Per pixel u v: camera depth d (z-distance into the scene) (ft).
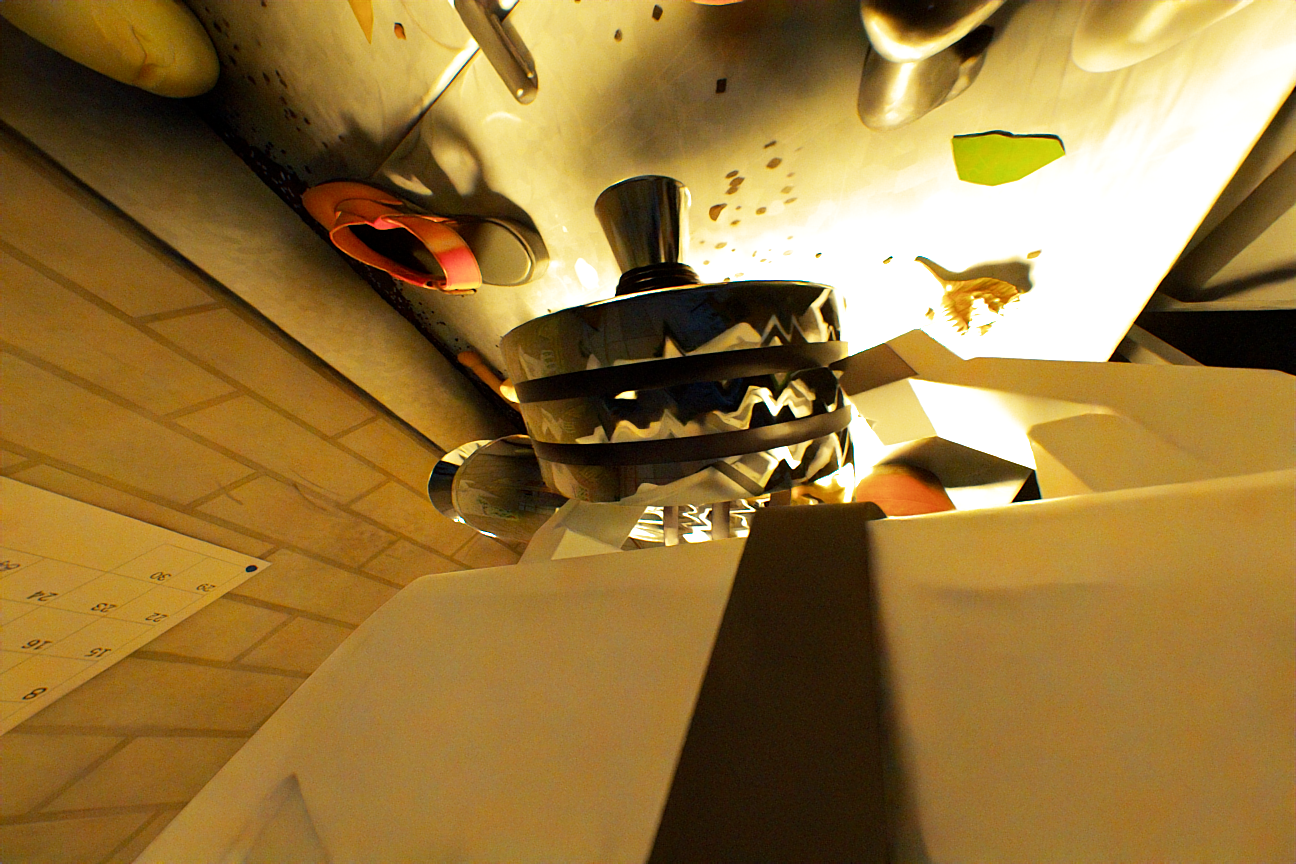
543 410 0.223
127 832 1.096
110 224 1.010
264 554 1.313
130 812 1.099
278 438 1.326
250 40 0.831
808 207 0.656
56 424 0.961
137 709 1.098
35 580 0.944
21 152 0.900
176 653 1.155
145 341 1.071
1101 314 0.611
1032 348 0.696
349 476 1.516
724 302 0.170
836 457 0.227
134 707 1.093
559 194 0.832
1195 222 0.491
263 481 1.299
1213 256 1.597
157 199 1.036
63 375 0.965
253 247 1.200
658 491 0.203
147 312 1.071
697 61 0.559
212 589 1.205
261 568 1.301
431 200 1.001
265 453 1.299
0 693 0.914
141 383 1.069
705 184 0.693
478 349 1.582
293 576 1.384
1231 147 0.433
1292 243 1.415
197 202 1.096
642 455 0.198
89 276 0.988
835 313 0.206
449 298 1.353
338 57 0.780
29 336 0.923
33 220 0.918
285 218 1.260
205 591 1.192
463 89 0.730
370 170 1.006
